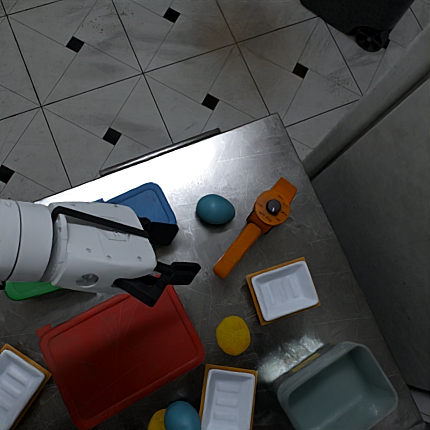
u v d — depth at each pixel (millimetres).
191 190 895
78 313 818
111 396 727
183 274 496
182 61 1927
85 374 730
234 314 851
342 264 899
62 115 1809
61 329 738
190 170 904
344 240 1133
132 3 1959
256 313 857
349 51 2039
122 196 800
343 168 999
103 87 1857
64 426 775
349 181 995
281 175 925
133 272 440
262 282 845
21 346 794
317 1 1974
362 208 985
